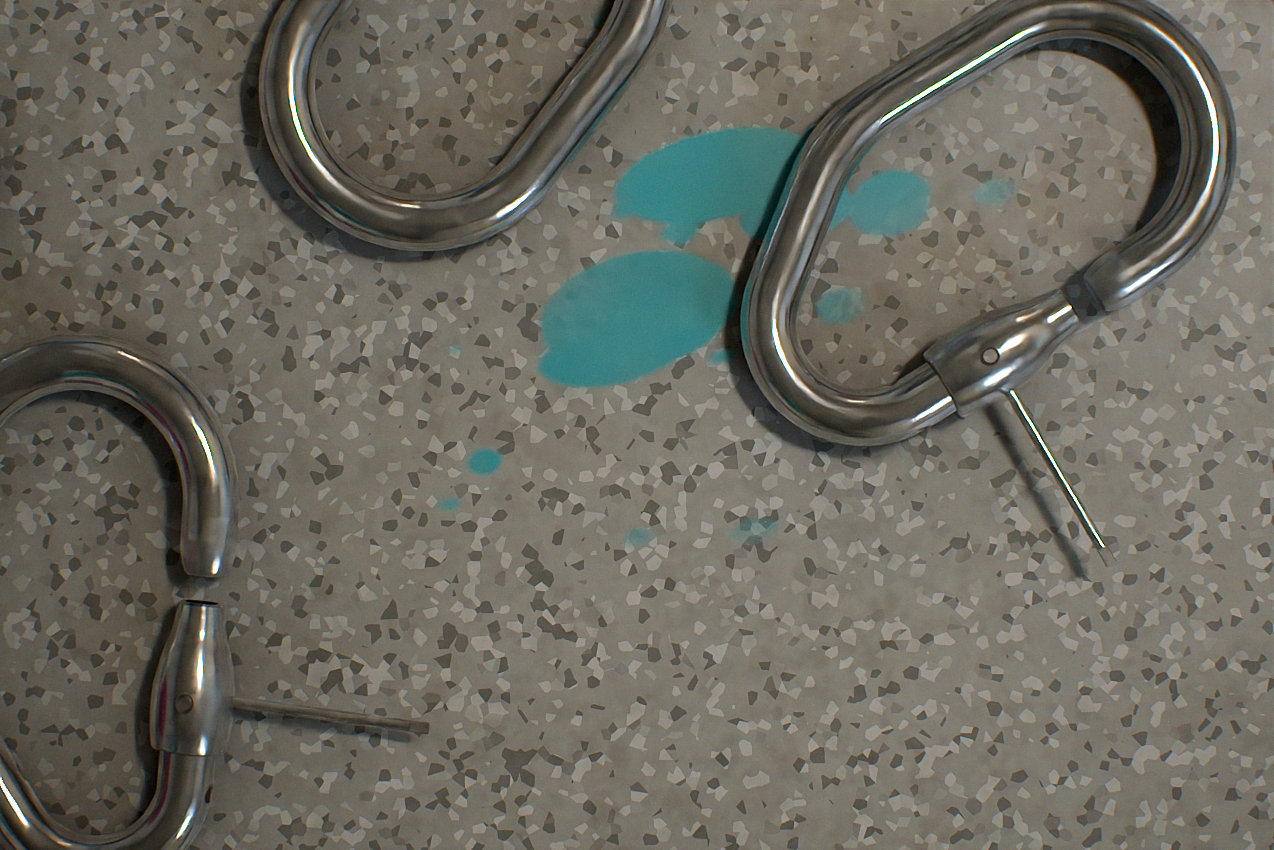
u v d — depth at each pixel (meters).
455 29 0.519
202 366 0.519
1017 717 0.519
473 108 0.519
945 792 0.519
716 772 0.519
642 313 0.518
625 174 0.518
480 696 0.519
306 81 0.506
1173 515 0.519
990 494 0.519
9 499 0.519
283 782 0.519
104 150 0.519
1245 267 0.519
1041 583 0.519
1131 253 0.506
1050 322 0.505
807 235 0.508
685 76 0.519
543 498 0.519
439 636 0.519
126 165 0.519
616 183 0.519
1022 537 0.519
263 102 0.507
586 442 0.519
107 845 0.509
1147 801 0.519
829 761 0.519
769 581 0.519
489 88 0.519
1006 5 0.508
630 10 0.508
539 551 0.519
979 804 0.519
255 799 0.519
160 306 0.519
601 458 0.519
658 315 0.518
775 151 0.518
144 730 0.519
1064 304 0.506
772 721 0.519
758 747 0.519
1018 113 0.519
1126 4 0.507
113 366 0.506
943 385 0.506
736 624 0.519
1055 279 0.519
